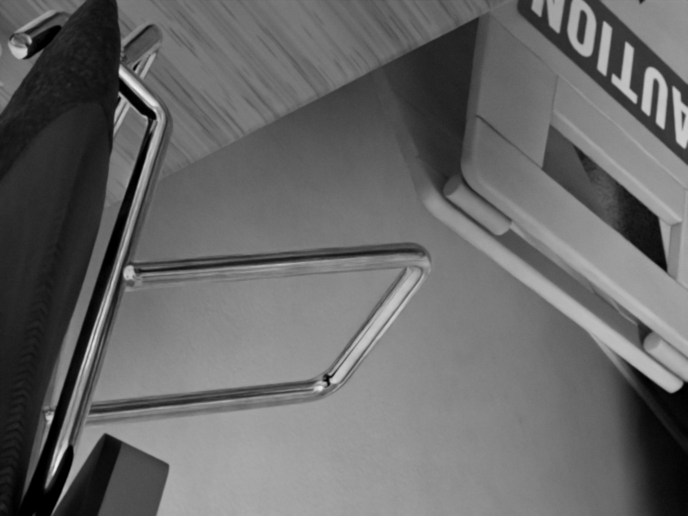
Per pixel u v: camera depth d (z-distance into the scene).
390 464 0.909
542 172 0.660
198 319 0.772
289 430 0.812
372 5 0.309
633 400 1.464
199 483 0.711
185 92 0.330
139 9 0.312
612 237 0.685
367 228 1.027
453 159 0.705
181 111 0.335
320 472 0.825
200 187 0.832
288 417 0.817
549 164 0.873
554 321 1.332
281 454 0.794
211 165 0.855
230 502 0.729
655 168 0.736
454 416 1.032
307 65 0.322
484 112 0.642
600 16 0.745
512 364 1.184
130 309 0.718
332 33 0.315
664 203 0.732
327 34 0.315
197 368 0.752
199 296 0.783
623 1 0.769
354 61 0.321
